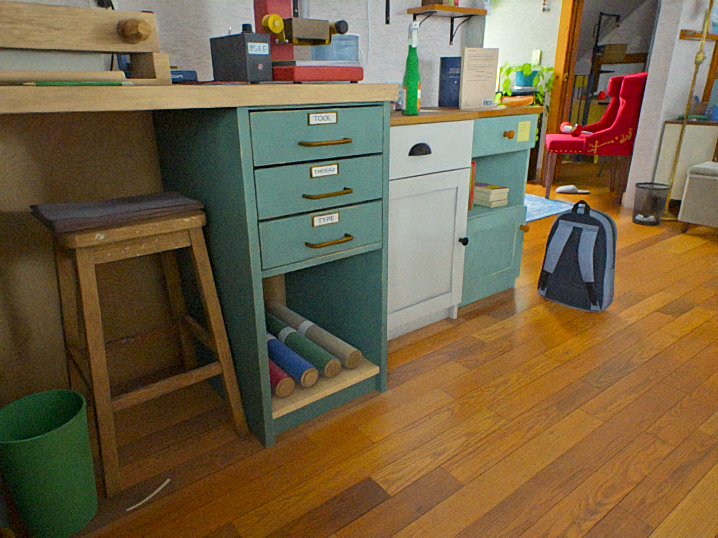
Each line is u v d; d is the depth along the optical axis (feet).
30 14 3.061
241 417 4.518
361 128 4.112
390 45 6.456
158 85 3.314
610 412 4.871
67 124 4.466
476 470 4.159
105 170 4.745
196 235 3.939
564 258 6.919
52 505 3.454
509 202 7.406
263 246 3.852
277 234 3.898
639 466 4.204
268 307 6.048
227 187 3.852
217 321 4.191
